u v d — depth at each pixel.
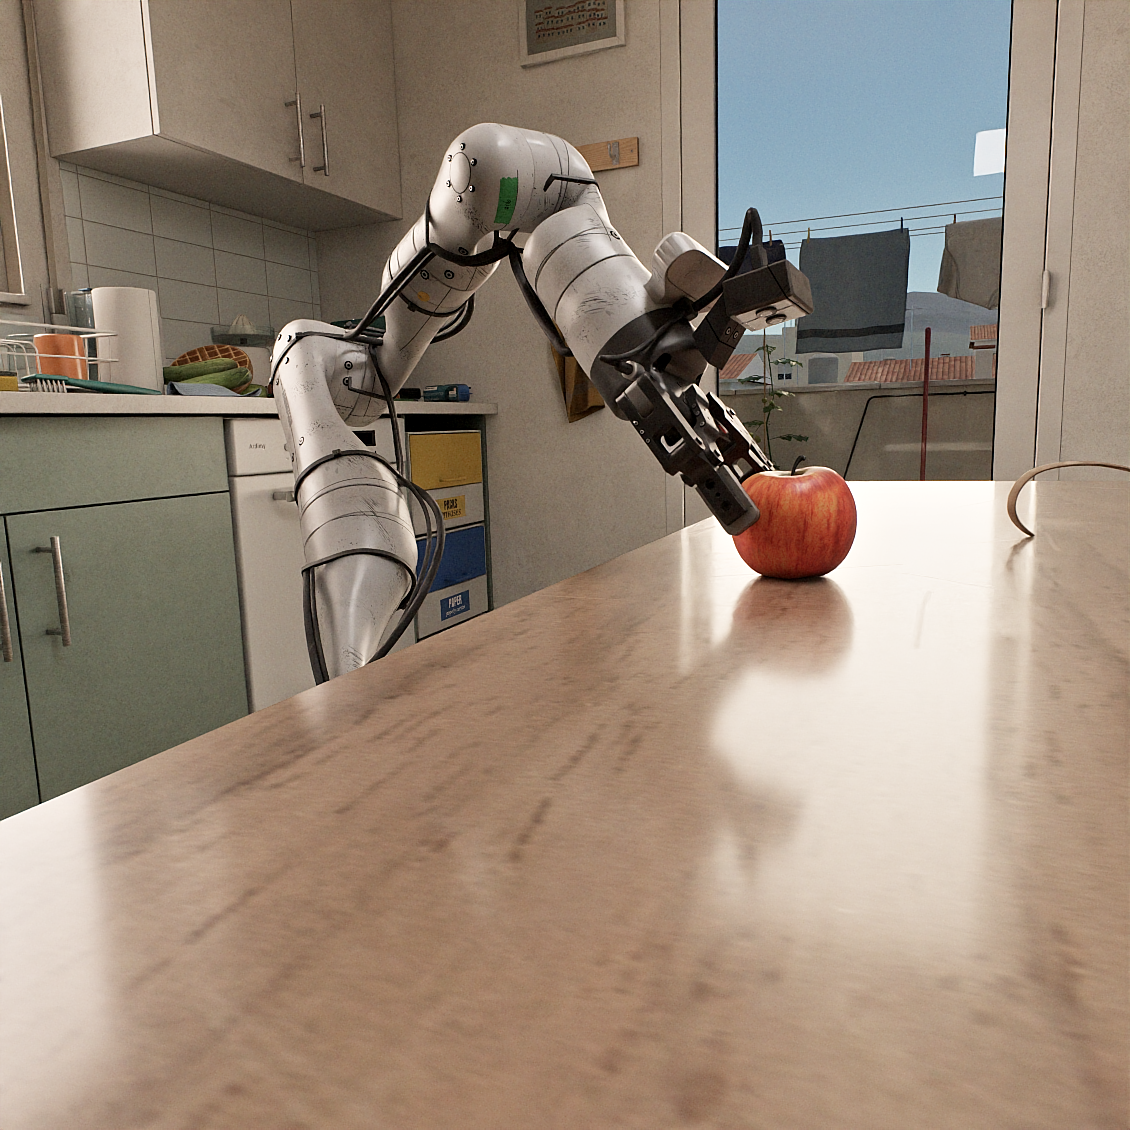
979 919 0.166
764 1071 0.129
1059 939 0.159
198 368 1.872
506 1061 0.133
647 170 2.337
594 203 0.618
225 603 1.706
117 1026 0.143
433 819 0.216
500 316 2.569
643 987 0.149
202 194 2.304
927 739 0.259
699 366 0.585
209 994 0.151
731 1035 0.137
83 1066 0.134
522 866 0.191
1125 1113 0.119
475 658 0.367
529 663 0.356
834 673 0.329
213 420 1.663
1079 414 2.029
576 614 0.446
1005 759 0.242
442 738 0.273
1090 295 1.986
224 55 1.985
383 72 2.529
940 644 0.366
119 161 2.010
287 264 2.667
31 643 1.346
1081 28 1.919
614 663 0.352
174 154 1.972
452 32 2.496
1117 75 1.906
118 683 1.491
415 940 0.165
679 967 0.154
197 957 0.162
